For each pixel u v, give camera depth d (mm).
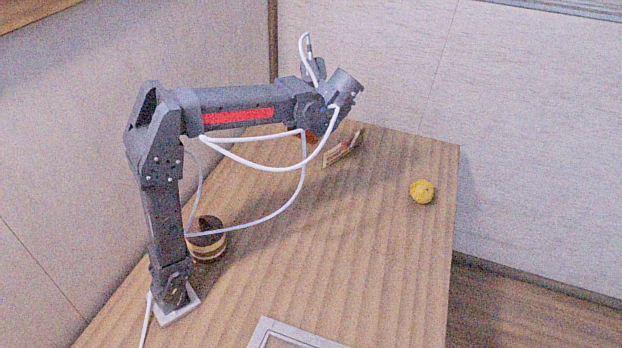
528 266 1550
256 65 1175
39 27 493
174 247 628
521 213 1388
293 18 1192
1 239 520
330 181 1041
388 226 933
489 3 984
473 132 1240
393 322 753
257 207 958
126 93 674
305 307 767
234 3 949
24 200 538
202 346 701
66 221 620
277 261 844
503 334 1436
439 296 799
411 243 898
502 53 1052
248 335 720
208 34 874
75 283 677
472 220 1490
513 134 1198
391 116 1305
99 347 691
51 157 561
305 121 617
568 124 1119
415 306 780
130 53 658
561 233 1386
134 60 671
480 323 1464
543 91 1082
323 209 964
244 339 714
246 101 535
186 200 980
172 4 728
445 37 1075
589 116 1084
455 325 1453
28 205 546
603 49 965
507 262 1576
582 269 1464
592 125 1098
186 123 491
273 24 1186
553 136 1158
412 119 1285
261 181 1028
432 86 1184
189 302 748
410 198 1007
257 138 564
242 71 1093
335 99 649
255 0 1053
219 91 533
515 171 1282
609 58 974
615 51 960
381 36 1135
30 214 553
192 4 787
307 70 709
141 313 742
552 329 1460
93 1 560
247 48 1085
